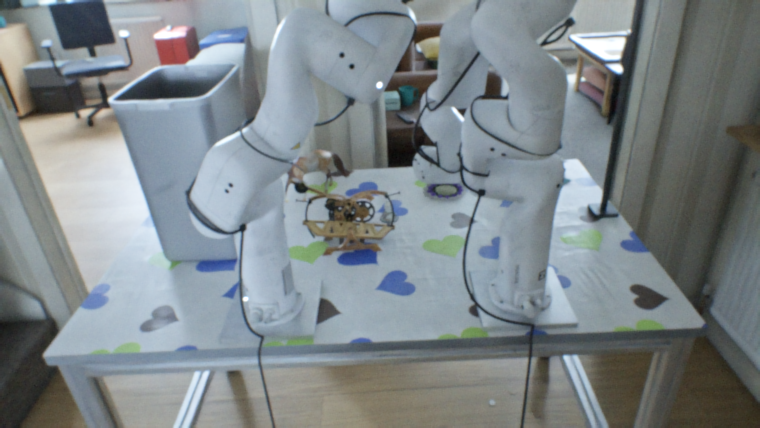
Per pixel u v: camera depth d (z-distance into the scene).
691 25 1.588
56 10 4.394
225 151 0.776
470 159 0.880
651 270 1.145
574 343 1.018
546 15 0.721
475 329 1.011
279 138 0.806
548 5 0.719
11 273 1.935
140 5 4.809
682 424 1.719
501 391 1.868
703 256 2.011
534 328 1.000
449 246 1.261
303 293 1.109
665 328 0.991
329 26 0.759
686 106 1.713
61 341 1.035
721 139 1.775
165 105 1.024
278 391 1.914
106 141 4.178
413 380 1.930
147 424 1.815
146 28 4.862
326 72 0.774
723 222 1.932
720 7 1.565
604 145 3.673
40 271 1.918
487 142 0.842
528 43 0.691
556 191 0.904
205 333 1.036
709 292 1.969
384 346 1.001
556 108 0.772
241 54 3.885
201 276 1.201
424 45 3.940
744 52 1.634
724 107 1.720
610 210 1.348
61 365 1.028
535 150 0.830
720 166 1.825
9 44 4.561
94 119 4.660
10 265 1.918
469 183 0.932
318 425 1.779
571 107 4.370
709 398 1.802
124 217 3.092
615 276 1.133
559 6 0.730
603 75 4.221
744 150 1.798
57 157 3.936
